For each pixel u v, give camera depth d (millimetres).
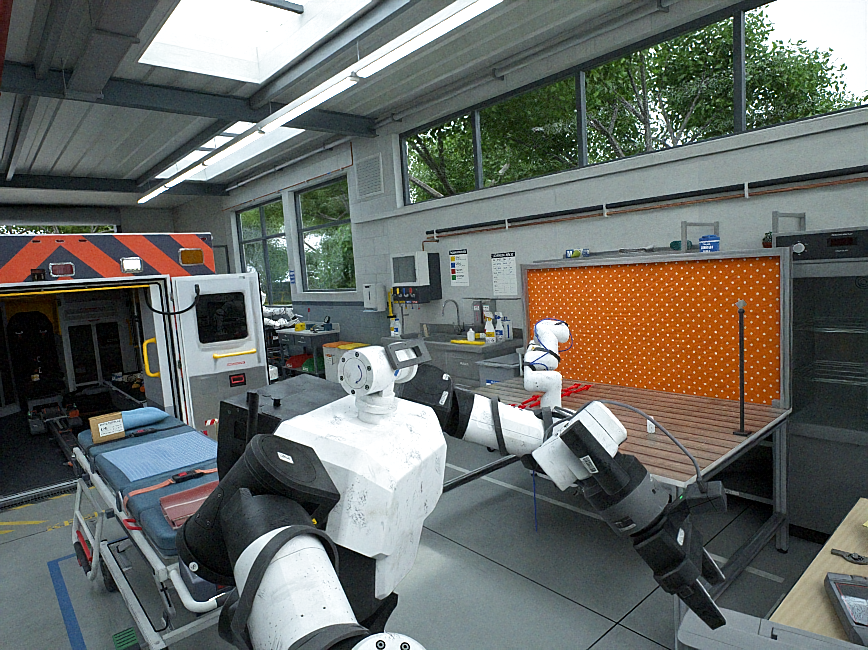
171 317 5048
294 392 875
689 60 15476
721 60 14443
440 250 5700
